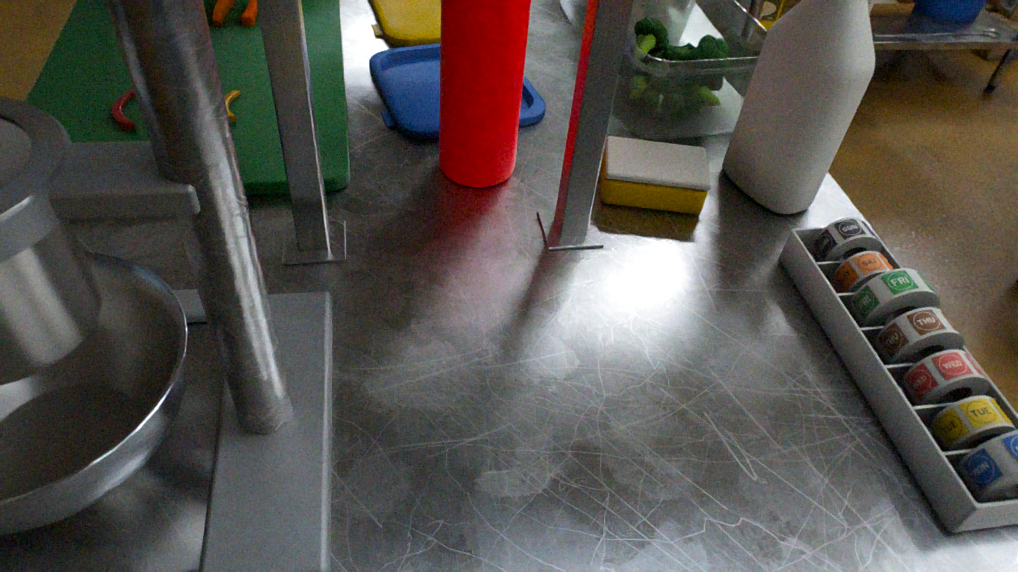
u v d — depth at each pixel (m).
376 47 0.857
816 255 0.621
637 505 0.460
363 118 0.748
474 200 0.666
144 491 0.441
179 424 0.476
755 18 2.428
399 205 0.653
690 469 0.482
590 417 0.505
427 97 0.782
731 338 0.569
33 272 0.329
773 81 0.632
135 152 0.333
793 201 0.671
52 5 2.743
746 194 0.706
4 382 0.349
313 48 0.813
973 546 0.458
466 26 0.570
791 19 0.605
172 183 0.319
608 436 0.495
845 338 0.554
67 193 0.310
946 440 0.488
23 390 0.475
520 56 0.603
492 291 0.585
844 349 0.556
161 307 0.462
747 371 0.546
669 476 0.477
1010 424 0.474
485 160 0.656
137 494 0.439
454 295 0.578
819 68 0.590
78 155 0.328
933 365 0.504
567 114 0.784
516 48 0.593
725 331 0.574
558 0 0.991
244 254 0.360
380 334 0.544
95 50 0.773
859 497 0.477
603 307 0.582
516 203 0.668
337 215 0.636
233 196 0.336
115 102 0.699
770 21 2.518
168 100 0.290
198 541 0.422
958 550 0.455
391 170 0.689
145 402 0.475
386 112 0.754
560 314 0.573
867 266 0.575
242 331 0.390
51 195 0.309
